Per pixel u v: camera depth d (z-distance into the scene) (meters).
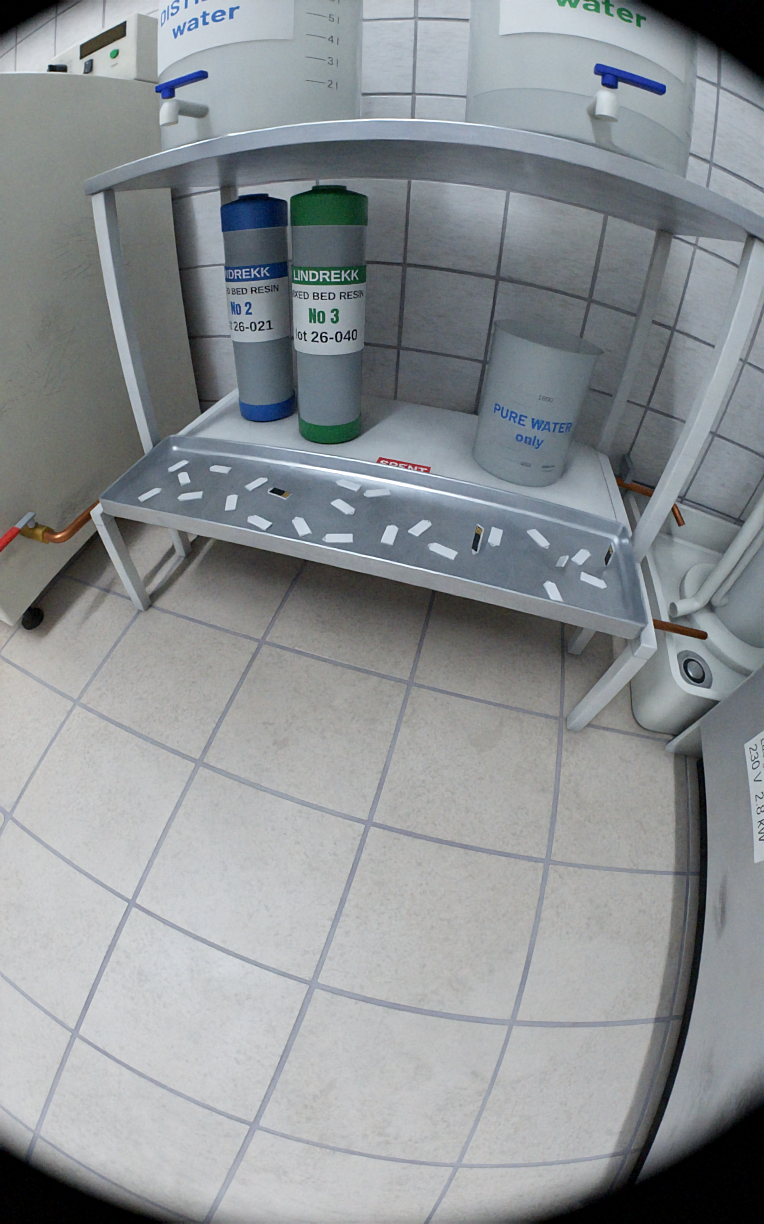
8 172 0.230
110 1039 0.229
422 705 0.521
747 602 0.473
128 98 0.292
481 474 0.530
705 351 0.471
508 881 0.373
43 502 0.516
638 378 0.557
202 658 0.559
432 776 0.459
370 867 0.390
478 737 0.491
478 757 0.474
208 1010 0.273
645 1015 0.238
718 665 0.508
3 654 0.541
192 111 0.195
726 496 0.622
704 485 0.630
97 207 0.288
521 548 0.430
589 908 0.341
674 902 0.325
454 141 0.199
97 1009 0.250
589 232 0.423
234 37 0.143
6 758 0.432
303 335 0.460
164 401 0.715
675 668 0.424
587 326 0.533
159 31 0.136
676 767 0.443
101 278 0.461
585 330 0.539
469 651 0.575
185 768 0.455
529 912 0.347
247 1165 0.143
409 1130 0.184
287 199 0.510
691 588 0.586
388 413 0.643
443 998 0.291
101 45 0.203
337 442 0.567
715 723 0.345
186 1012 0.268
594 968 0.292
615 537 0.448
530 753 0.474
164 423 0.737
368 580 0.661
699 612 0.551
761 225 0.144
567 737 0.486
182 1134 0.162
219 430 0.603
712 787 0.313
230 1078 0.222
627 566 0.407
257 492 0.485
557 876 0.371
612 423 0.561
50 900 0.324
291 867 0.387
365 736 0.493
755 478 0.568
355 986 0.302
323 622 0.606
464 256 0.520
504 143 0.189
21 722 0.470
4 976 0.244
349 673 0.551
